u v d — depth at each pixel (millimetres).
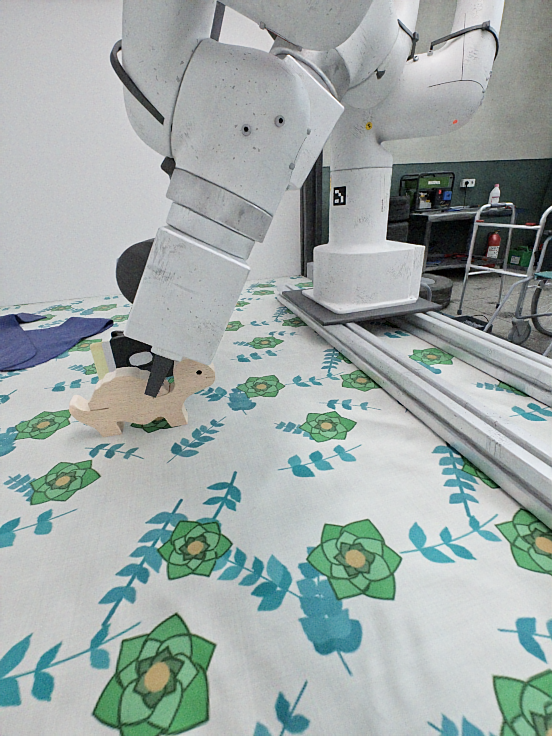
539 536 208
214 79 212
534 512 218
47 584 196
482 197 4469
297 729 138
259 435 308
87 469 279
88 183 710
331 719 140
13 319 613
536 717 138
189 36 209
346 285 489
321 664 156
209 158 226
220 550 209
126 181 726
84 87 650
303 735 136
